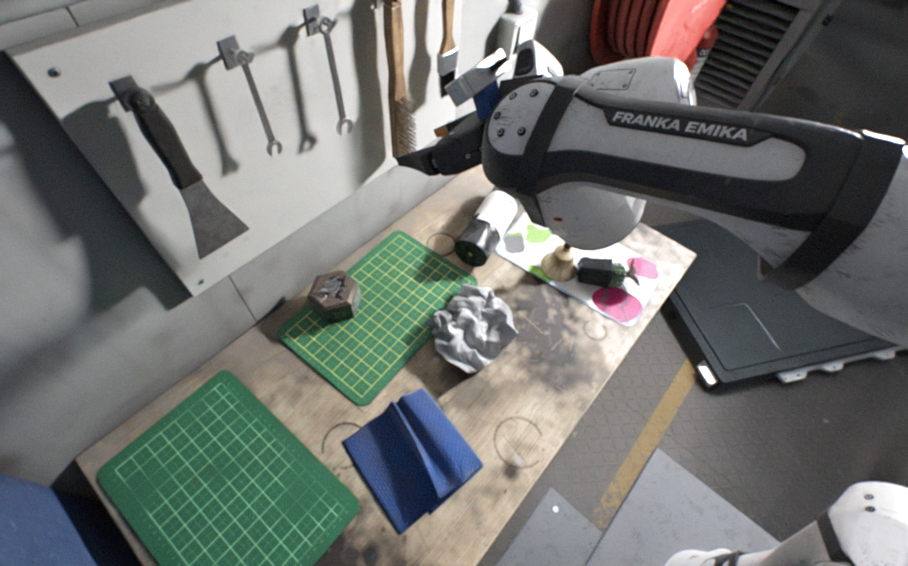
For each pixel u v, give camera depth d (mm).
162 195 558
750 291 1954
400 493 705
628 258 1016
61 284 545
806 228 236
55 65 409
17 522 575
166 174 547
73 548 636
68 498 731
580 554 1421
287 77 597
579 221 383
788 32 1961
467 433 769
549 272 969
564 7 1088
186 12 465
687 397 1765
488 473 732
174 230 599
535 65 466
